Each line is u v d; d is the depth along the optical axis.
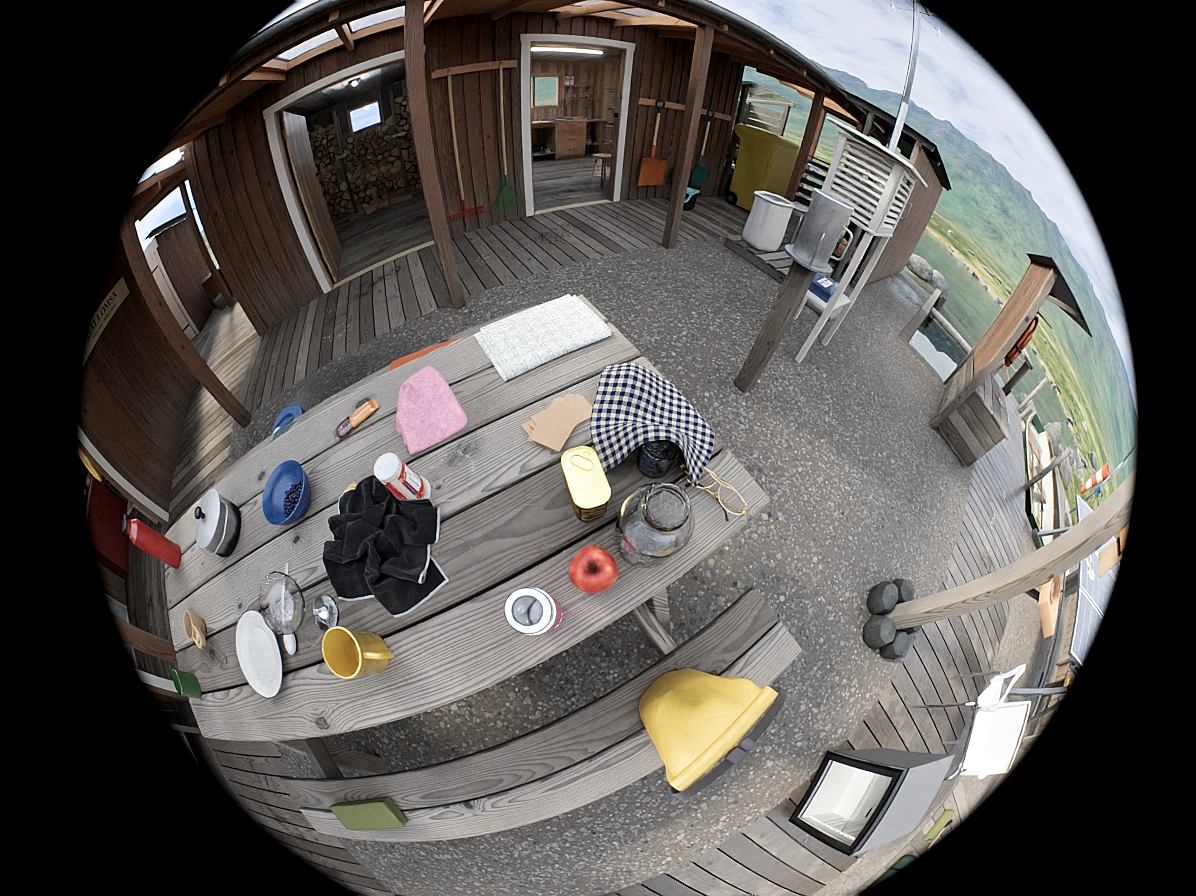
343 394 0.996
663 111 2.495
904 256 3.150
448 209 2.411
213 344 1.863
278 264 1.626
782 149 2.780
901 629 0.934
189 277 1.534
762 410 1.654
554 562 0.491
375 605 0.410
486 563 0.480
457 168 2.073
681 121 2.702
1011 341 0.862
